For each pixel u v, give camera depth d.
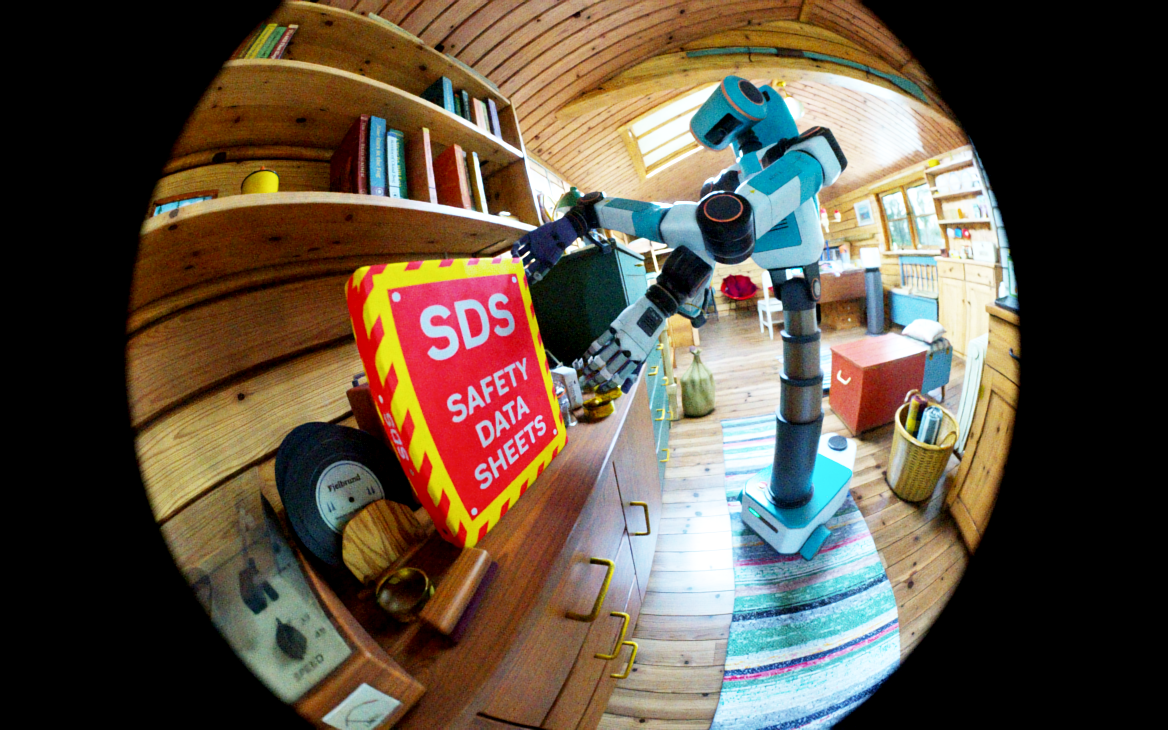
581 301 0.947
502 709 0.095
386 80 0.384
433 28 0.342
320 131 0.273
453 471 0.256
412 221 0.423
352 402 0.337
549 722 0.122
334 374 0.393
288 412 0.292
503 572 0.215
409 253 0.590
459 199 0.556
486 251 0.843
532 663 0.155
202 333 0.135
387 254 0.529
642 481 0.639
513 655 0.129
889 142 0.729
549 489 0.345
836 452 0.698
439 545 0.258
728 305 4.999
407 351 0.231
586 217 0.565
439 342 0.266
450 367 0.275
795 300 0.535
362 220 0.330
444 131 0.499
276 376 0.279
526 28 0.487
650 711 0.260
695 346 3.523
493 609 0.170
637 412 0.667
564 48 0.638
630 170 2.049
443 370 0.267
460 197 0.554
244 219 0.132
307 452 0.195
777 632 0.347
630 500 0.518
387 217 0.363
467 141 0.580
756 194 0.337
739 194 0.346
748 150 0.467
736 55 0.621
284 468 0.173
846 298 2.099
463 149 0.612
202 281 0.125
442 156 0.543
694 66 0.733
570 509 0.297
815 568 0.474
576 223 0.547
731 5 0.376
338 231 0.318
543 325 1.025
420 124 0.434
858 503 0.580
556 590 0.225
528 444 0.371
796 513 0.571
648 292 0.445
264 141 0.171
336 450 0.228
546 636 0.187
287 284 0.306
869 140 0.942
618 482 0.458
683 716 0.211
